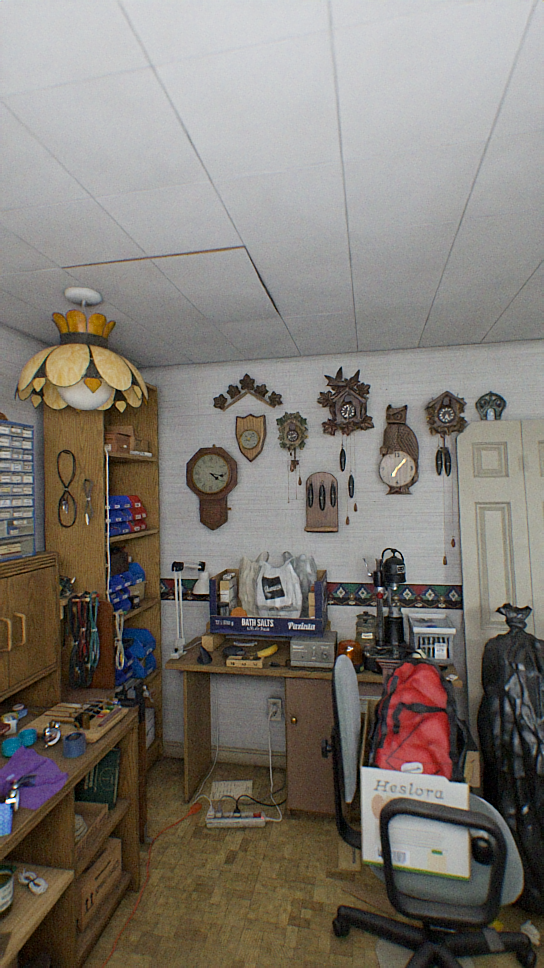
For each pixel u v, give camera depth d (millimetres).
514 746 1719
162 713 2761
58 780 1405
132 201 1185
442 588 2459
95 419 2173
